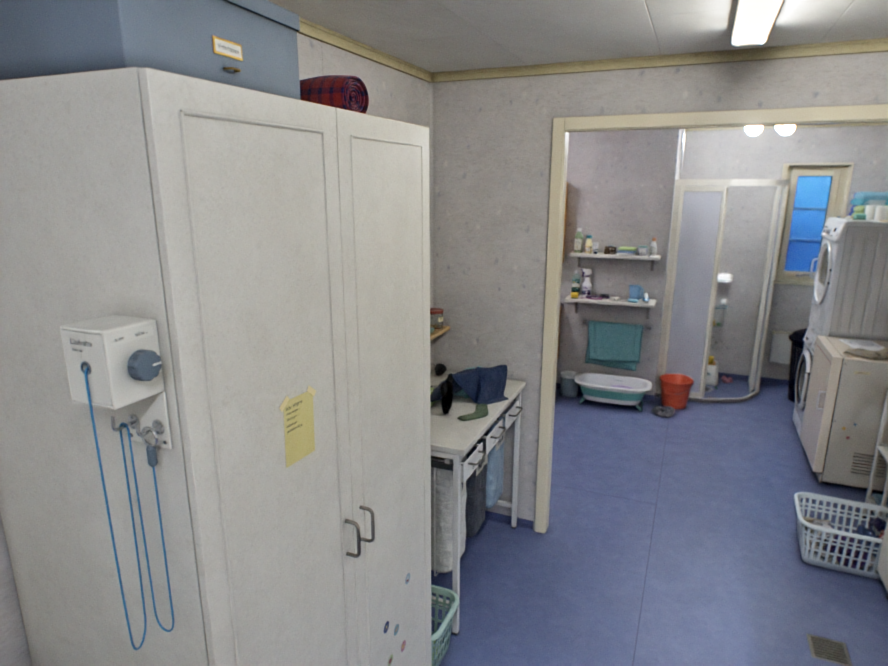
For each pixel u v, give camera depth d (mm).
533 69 2836
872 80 2362
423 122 3032
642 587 2948
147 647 1195
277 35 1296
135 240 946
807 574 3049
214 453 1065
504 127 2966
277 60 1303
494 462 3130
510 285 3146
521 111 2916
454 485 2448
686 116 2633
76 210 982
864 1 1847
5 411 1196
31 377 1136
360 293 1479
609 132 5104
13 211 1044
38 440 1175
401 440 1788
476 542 3317
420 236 1767
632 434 4759
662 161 4996
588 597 2876
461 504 2691
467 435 2531
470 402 2915
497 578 3013
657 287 5247
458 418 2704
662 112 2677
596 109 2781
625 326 5330
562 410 5263
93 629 1257
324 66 2217
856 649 2557
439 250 3258
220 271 1034
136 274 963
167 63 1023
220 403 1066
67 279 1030
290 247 1206
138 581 1155
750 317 5921
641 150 5039
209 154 985
